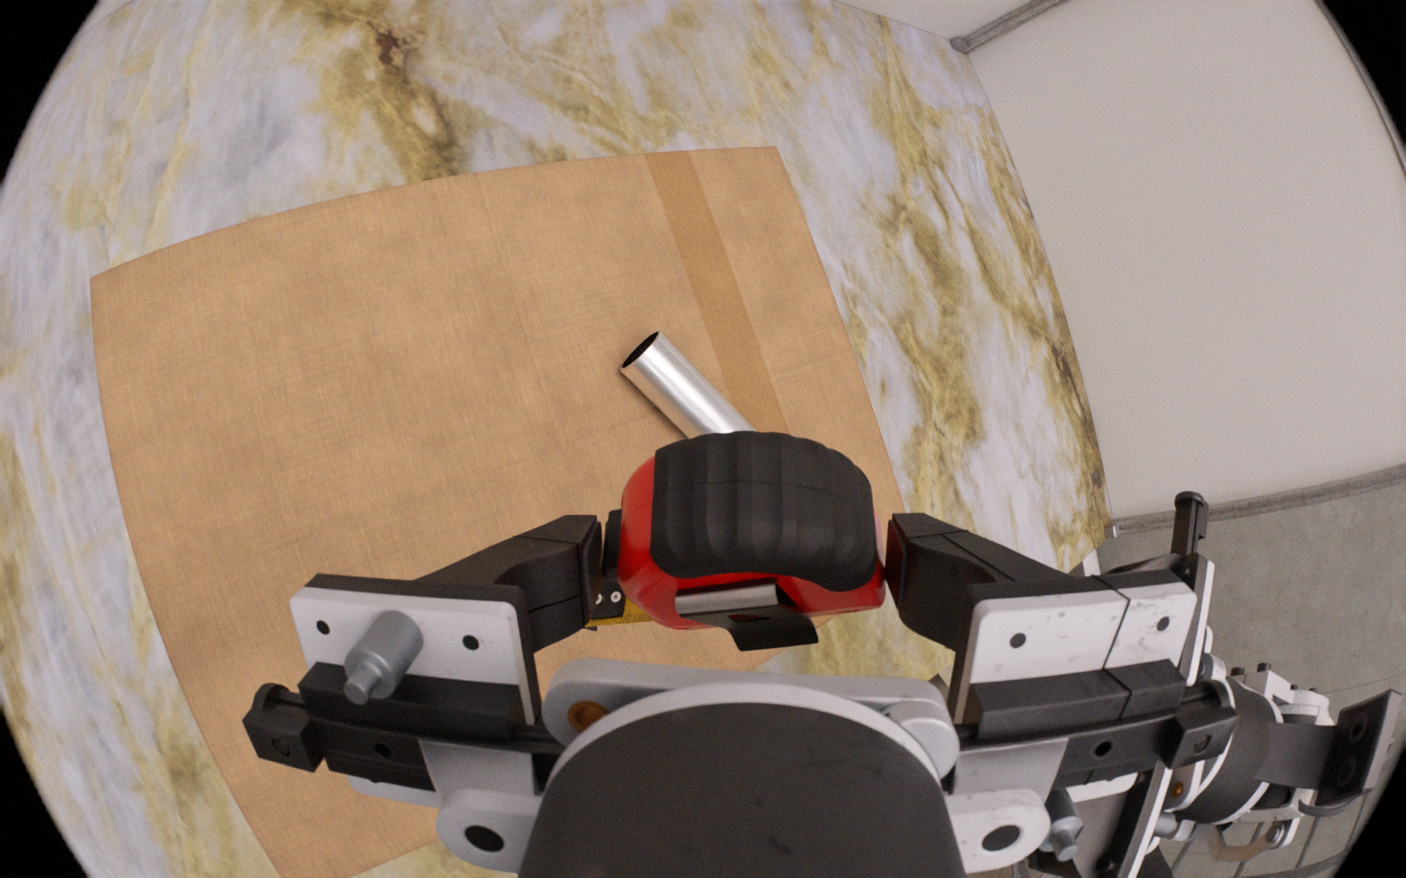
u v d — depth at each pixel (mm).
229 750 332
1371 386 569
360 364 425
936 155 836
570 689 90
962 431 760
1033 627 104
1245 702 185
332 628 111
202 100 369
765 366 610
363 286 432
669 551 150
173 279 353
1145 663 106
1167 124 743
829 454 160
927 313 759
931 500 711
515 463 476
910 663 661
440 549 437
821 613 183
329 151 429
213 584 349
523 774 98
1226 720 93
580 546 164
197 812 308
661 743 74
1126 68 763
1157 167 777
